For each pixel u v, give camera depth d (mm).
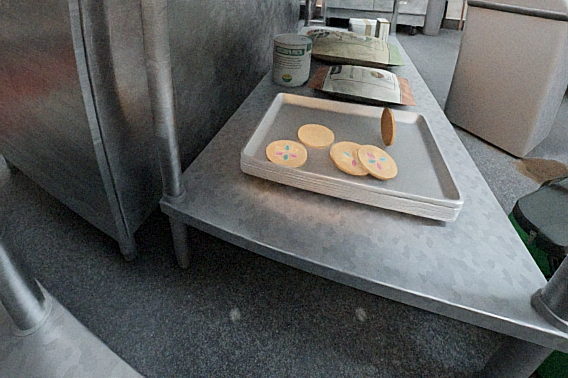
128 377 229
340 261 357
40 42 394
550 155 840
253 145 591
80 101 378
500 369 291
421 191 437
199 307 459
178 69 611
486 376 310
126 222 461
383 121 611
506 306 270
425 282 314
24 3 392
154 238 611
